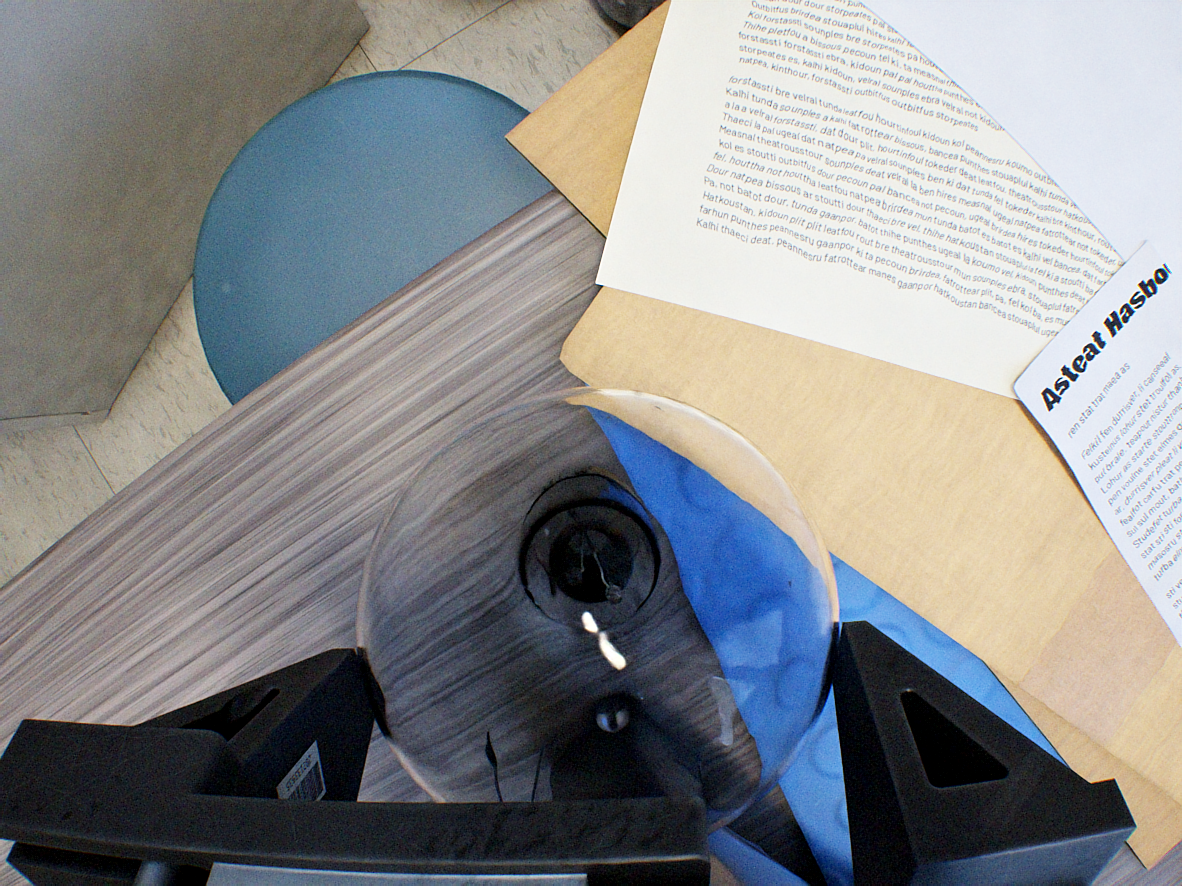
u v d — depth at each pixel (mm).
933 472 223
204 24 638
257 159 500
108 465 967
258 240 507
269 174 502
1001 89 211
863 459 222
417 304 227
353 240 510
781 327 217
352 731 126
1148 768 236
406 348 229
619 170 221
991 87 211
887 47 212
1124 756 235
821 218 215
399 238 511
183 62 650
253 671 238
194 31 633
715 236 215
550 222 225
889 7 211
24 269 633
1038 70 211
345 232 509
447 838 73
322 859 71
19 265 623
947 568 226
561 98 222
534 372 230
